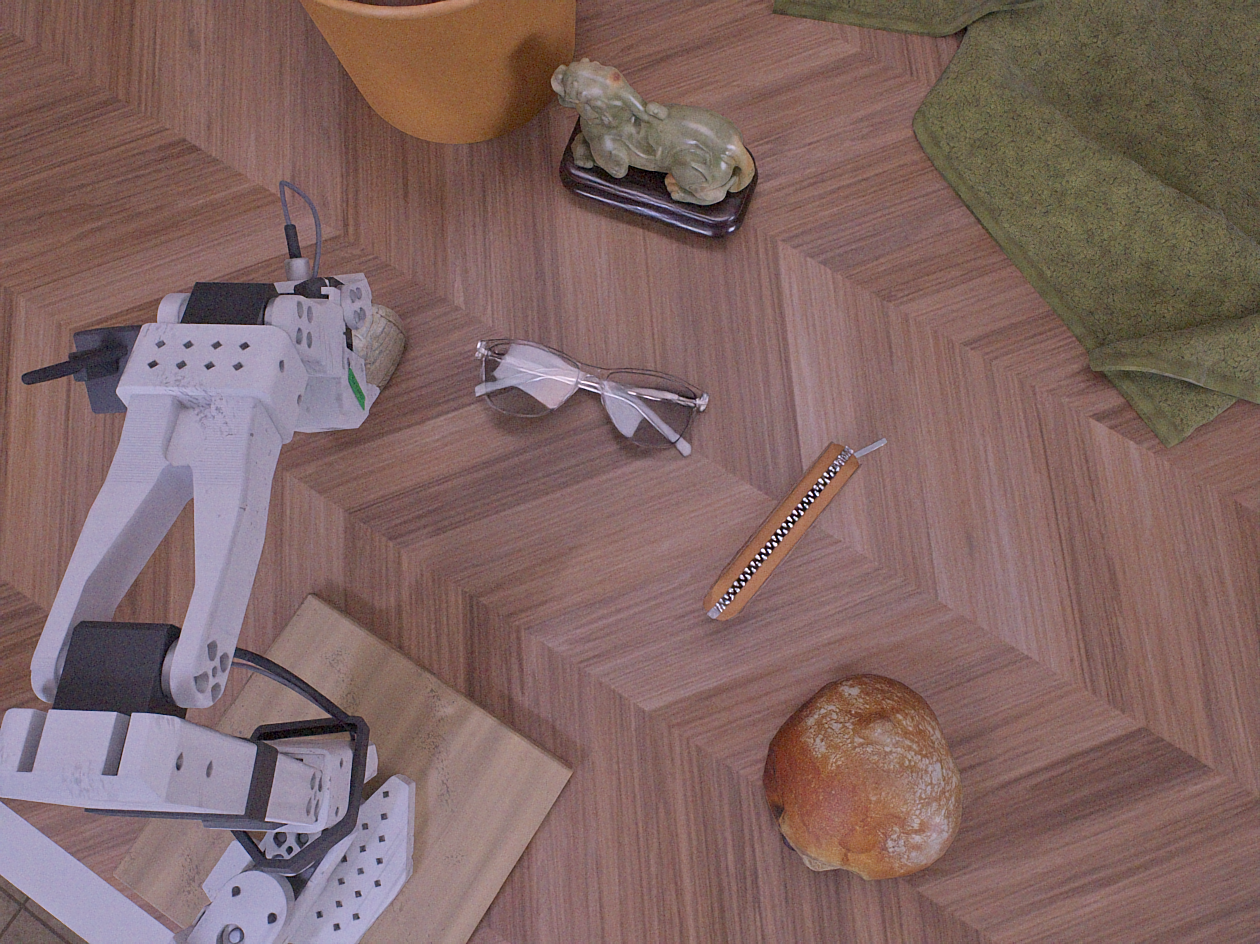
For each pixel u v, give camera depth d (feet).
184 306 1.149
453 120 1.869
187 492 1.087
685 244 1.908
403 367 1.871
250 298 1.144
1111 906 1.632
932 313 1.862
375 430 1.846
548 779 1.648
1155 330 1.829
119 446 1.048
